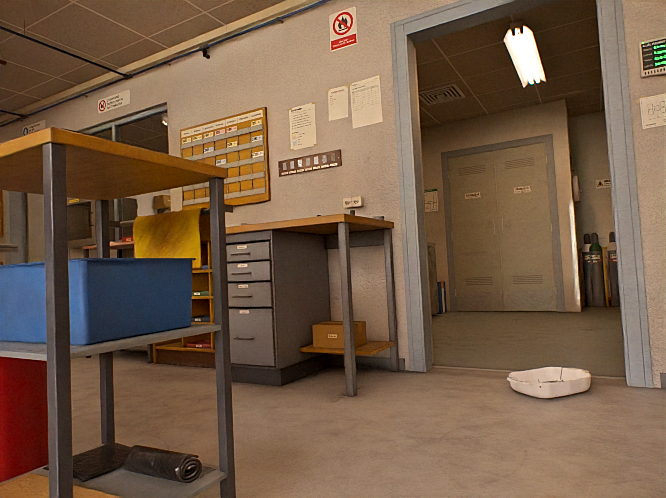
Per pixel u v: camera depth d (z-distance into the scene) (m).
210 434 1.822
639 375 2.190
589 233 6.106
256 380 2.615
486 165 5.918
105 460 1.219
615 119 2.256
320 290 2.932
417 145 2.849
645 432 1.624
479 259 5.942
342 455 1.553
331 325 2.644
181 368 3.173
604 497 1.199
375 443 1.645
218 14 3.365
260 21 3.363
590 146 6.117
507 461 1.444
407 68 2.797
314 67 3.144
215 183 1.168
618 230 2.243
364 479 1.368
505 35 3.702
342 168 3.023
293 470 1.455
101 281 0.929
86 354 0.846
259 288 2.550
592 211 6.093
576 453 1.478
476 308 5.949
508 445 1.569
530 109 5.677
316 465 1.483
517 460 1.447
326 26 3.102
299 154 3.194
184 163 1.071
